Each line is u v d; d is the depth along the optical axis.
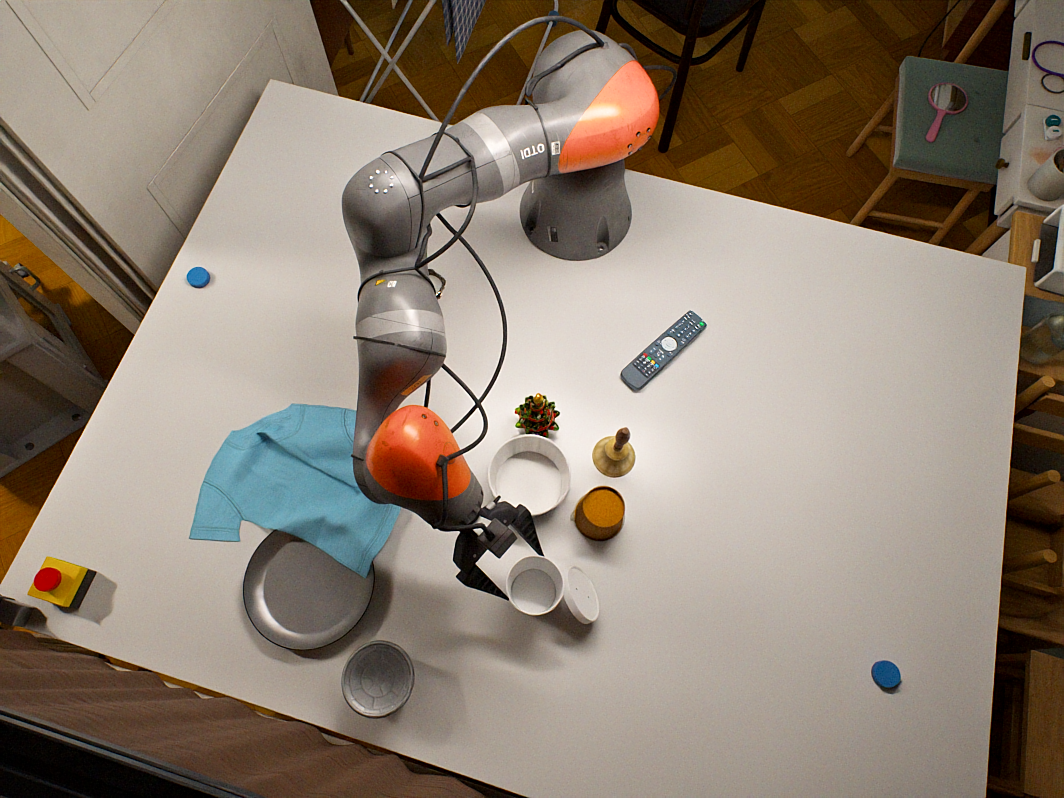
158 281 1.850
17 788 0.508
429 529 1.415
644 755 1.283
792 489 1.444
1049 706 1.718
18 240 2.676
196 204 1.868
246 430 1.481
